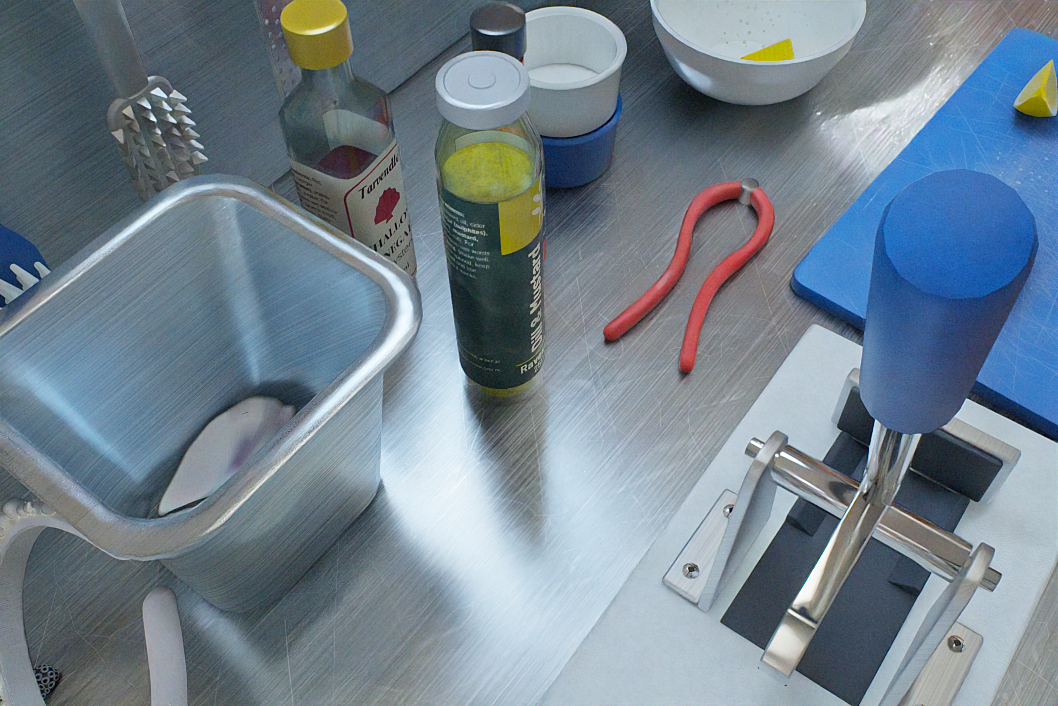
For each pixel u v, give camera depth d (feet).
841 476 1.414
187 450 1.893
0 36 1.691
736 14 2.644
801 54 2.574
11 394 1.548
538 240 1.709
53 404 1.635
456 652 1.725
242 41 2.109
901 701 1.560
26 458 1.390
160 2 1.905
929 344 0.663
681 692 1.592
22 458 1.390
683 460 1.935
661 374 2.054
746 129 2.475
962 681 1.578
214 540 1.455
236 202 1.680
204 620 1.769
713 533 1.733
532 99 2.174
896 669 1.606
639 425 1.984
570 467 1.932
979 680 1.593
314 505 1.661
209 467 1.921
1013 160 2.336
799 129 2.471
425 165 2.426
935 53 2.629
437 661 1.717
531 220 1.647
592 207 2.332
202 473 1.909
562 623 1.751
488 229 1.617
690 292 2.178
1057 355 2.011
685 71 2.405
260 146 2.300
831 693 1.586
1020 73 2.514
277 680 1.704
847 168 2.388
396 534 1.857
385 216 1.914
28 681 1.638
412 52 2.567
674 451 1.947
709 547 1.717
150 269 1.684
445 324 2.141
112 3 1.680
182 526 1.324
